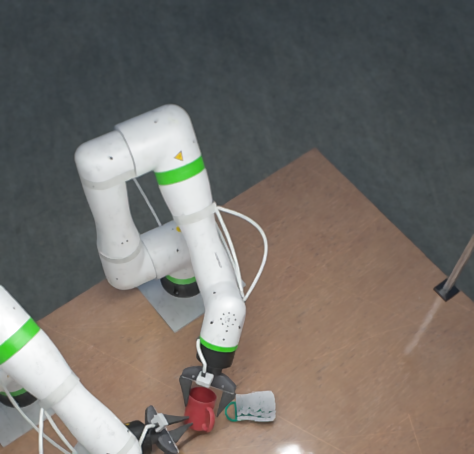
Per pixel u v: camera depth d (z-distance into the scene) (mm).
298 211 2307
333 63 3643
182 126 1608
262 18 3766
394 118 3503
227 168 3378
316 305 2172
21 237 3219
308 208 2312
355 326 2144
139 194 3316
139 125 1585
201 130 3467
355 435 2009
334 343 2121
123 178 1628
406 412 2037
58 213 3272
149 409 1854
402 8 3800
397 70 3627
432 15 3781
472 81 3600
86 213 3273
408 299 2181
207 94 3557
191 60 3646
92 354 2103
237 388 2063
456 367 2093
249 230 2277
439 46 3693
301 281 2204
